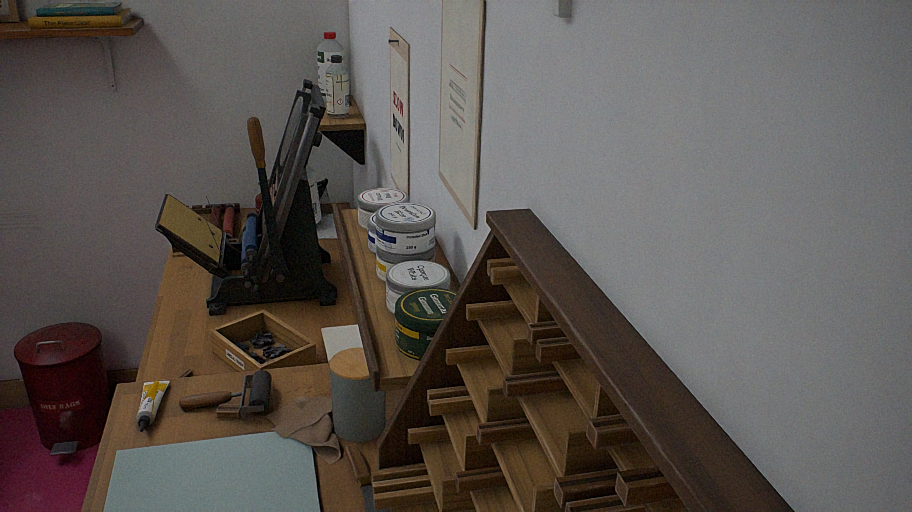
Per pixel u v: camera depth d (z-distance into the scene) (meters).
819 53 0.367
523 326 0.805
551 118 0.737
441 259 1.255
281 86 2.576
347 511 1.217
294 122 1.951
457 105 1.090
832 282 0.370
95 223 2.620
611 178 0.613
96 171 2.549
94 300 2.733
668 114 0.516
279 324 1.821
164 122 2.535
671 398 0.503
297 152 1.862
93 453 2.598
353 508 1.223
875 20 0.330
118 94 2.464
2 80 2.364
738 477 0.433
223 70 2.511
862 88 0.341
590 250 0.666
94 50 2.393
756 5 0.412
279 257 1.916
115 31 2.186
